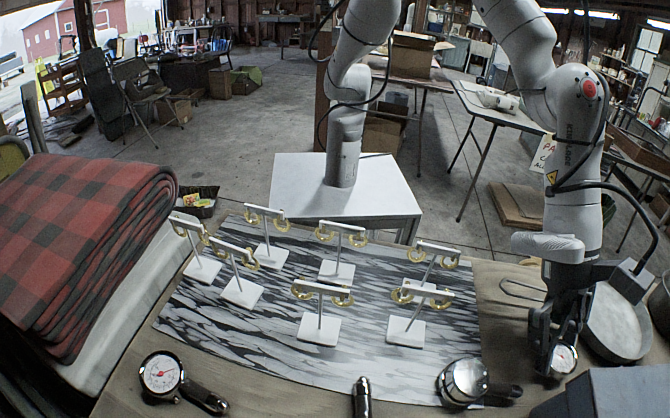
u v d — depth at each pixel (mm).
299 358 296
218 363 279
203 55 3283
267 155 2235
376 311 356
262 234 447
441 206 1894
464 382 250
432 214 1817
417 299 367
